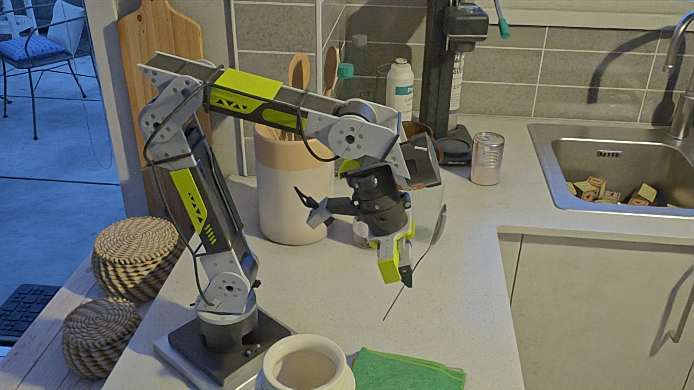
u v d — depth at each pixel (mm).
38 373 1144
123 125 1494
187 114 778
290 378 815
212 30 1365
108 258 1274
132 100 1435
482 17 1420
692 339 1464
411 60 1826
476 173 1495
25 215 3048
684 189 1631
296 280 1172
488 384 951
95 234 2907
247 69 1391
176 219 1586
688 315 1389
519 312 1484
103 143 3775
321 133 772
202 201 841
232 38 1368
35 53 3713
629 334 1478
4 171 3447
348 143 769
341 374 719
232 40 1371
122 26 1350
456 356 1003
